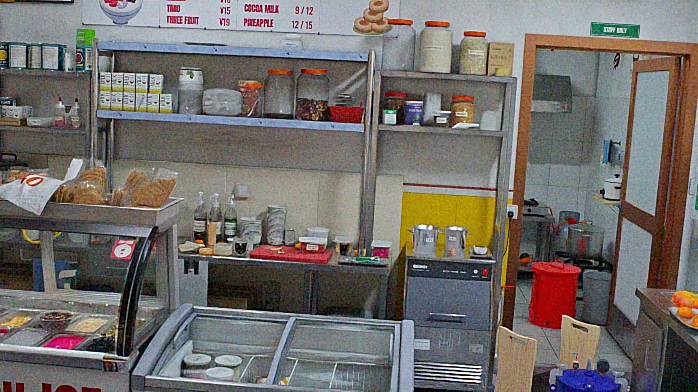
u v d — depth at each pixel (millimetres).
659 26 4625
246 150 4928
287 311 5048
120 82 4630
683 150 4709
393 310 4993
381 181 4881
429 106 4644
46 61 4659
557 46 4689
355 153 4877
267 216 4850
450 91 4778
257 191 4952
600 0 4631
